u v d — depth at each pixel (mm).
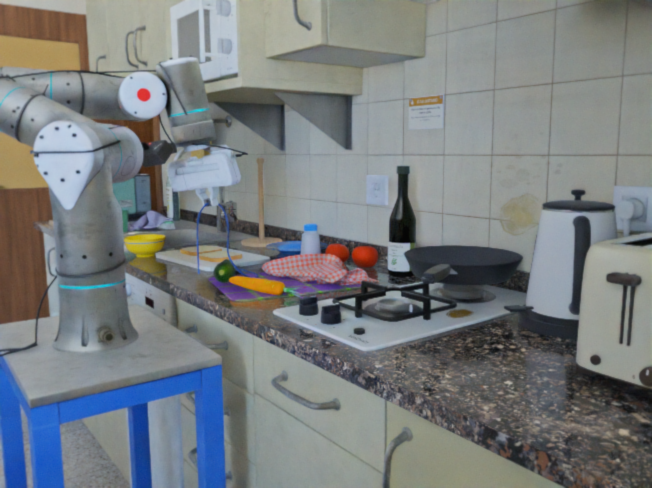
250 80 1519
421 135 1570
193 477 1533
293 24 1418
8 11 3288
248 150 2320
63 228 1089
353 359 896
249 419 1247
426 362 882
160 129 3028
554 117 1256
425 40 1528
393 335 989
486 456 736
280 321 1099
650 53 1089
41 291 3559
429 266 1169
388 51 1457
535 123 1294
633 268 737
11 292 3458
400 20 1468
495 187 1395
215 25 1614
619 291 752
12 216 3416
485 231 1430
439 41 1491
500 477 722
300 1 1387
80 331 1109
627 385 792
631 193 1130
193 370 1052
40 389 934
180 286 1391
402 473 867
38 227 2647
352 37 1387
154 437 1726
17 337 1198
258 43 1521
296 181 2069
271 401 1163
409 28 1488
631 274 725
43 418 914
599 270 773
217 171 1363
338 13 1355
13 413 1290
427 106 1539
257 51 1522
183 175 1425
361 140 1768
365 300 1214
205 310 1278
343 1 1360
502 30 1339
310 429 1058
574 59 1208
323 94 1727
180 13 1787
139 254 1780
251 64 1516
